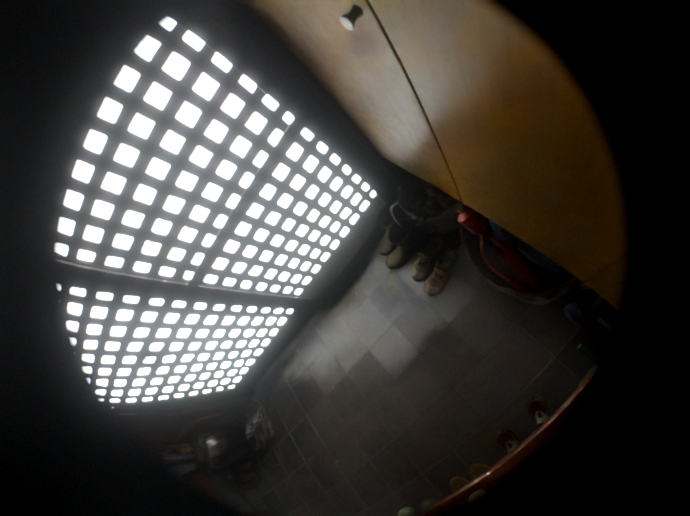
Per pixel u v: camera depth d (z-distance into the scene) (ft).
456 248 4.001
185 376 3.942
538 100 0.736
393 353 4.141
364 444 3.986
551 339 2.998
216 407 4.826
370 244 4.750
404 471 3.526
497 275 3.574
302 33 1.463
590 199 0.946
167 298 2.861
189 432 4.746
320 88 2.317
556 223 1.392
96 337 2.508
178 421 4.293
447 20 0.701
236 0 1.494
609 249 1.110
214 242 2.724
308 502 4.202
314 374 4.874
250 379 5.330
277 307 4.326
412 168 2.731
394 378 4.024
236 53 1.798
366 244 4.663
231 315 3.754
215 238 2.712
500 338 3.356
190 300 3.096
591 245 1.252
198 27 1.528
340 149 3.002
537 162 1.044
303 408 4.813
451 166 1.878
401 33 0.913
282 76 2.110
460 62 0.848
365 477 3.809
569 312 2.675
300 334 5.299
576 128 0.700
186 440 4.419
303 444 4.604
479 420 3.207
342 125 2.799
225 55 1.762
